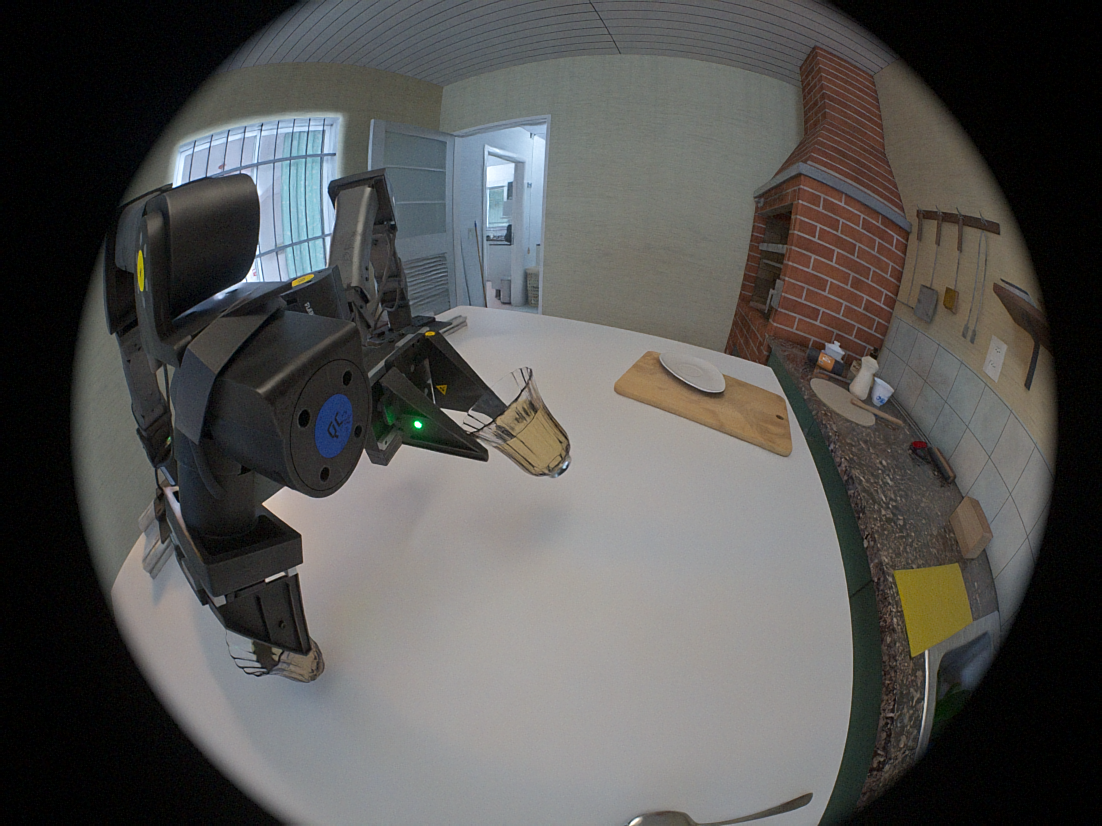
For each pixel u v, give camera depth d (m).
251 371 0.062
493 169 4.906
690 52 0.797
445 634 0.206
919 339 0.562
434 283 2.307
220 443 0.070
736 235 1.578
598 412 0.492
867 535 0.297
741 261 1.660
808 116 0.667
